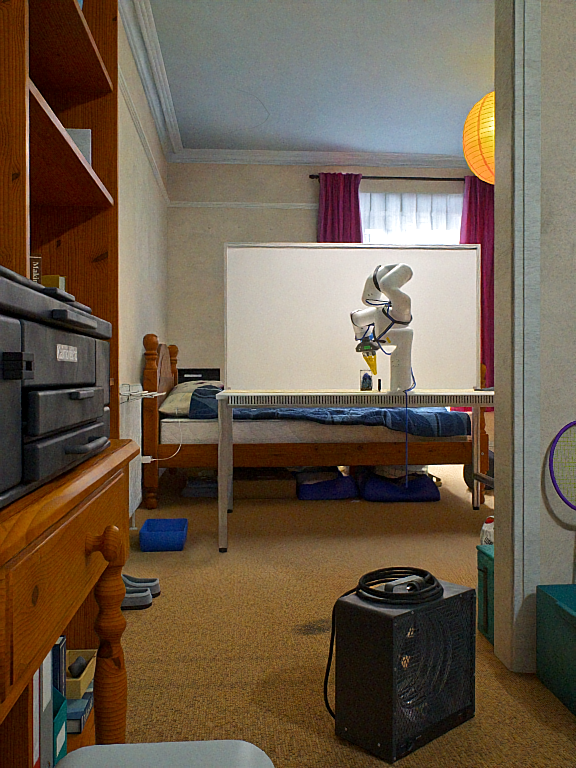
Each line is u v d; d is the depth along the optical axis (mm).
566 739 1547
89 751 308
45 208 1755
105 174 1766
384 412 4373
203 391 4607
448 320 4215
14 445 460
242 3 3844
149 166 5117
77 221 1761
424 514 4056
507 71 1912
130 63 4191
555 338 1905
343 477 4593
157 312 5625
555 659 1746
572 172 1905
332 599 2517
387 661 1451
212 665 1945
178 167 6444
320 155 6440
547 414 1906
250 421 4346
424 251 4204
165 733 1576
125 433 3088
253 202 6471
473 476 4190
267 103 5256
